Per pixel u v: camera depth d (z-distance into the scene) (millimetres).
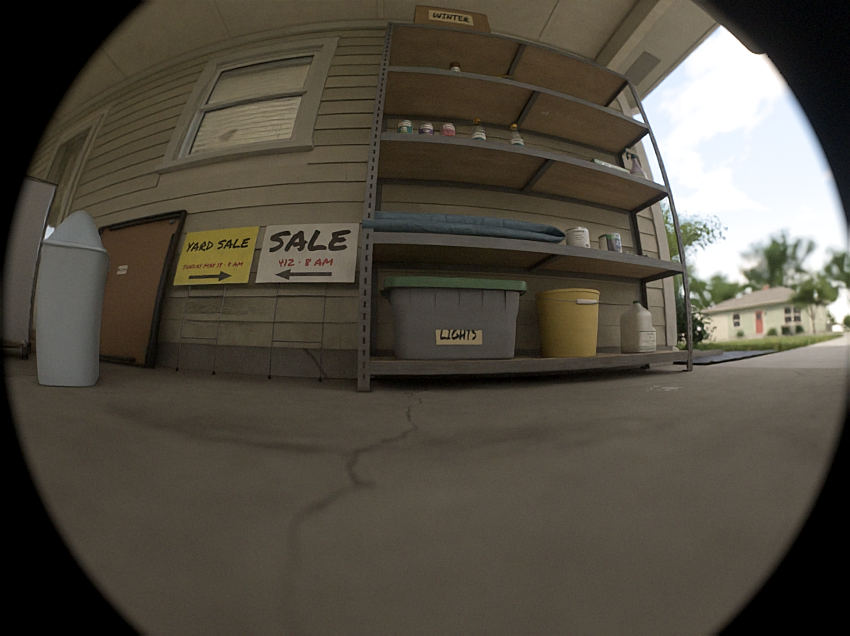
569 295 1076
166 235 1186
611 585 116
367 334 941
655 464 276
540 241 1047
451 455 389
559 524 200
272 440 404
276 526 190
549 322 1134
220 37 1280
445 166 1249
